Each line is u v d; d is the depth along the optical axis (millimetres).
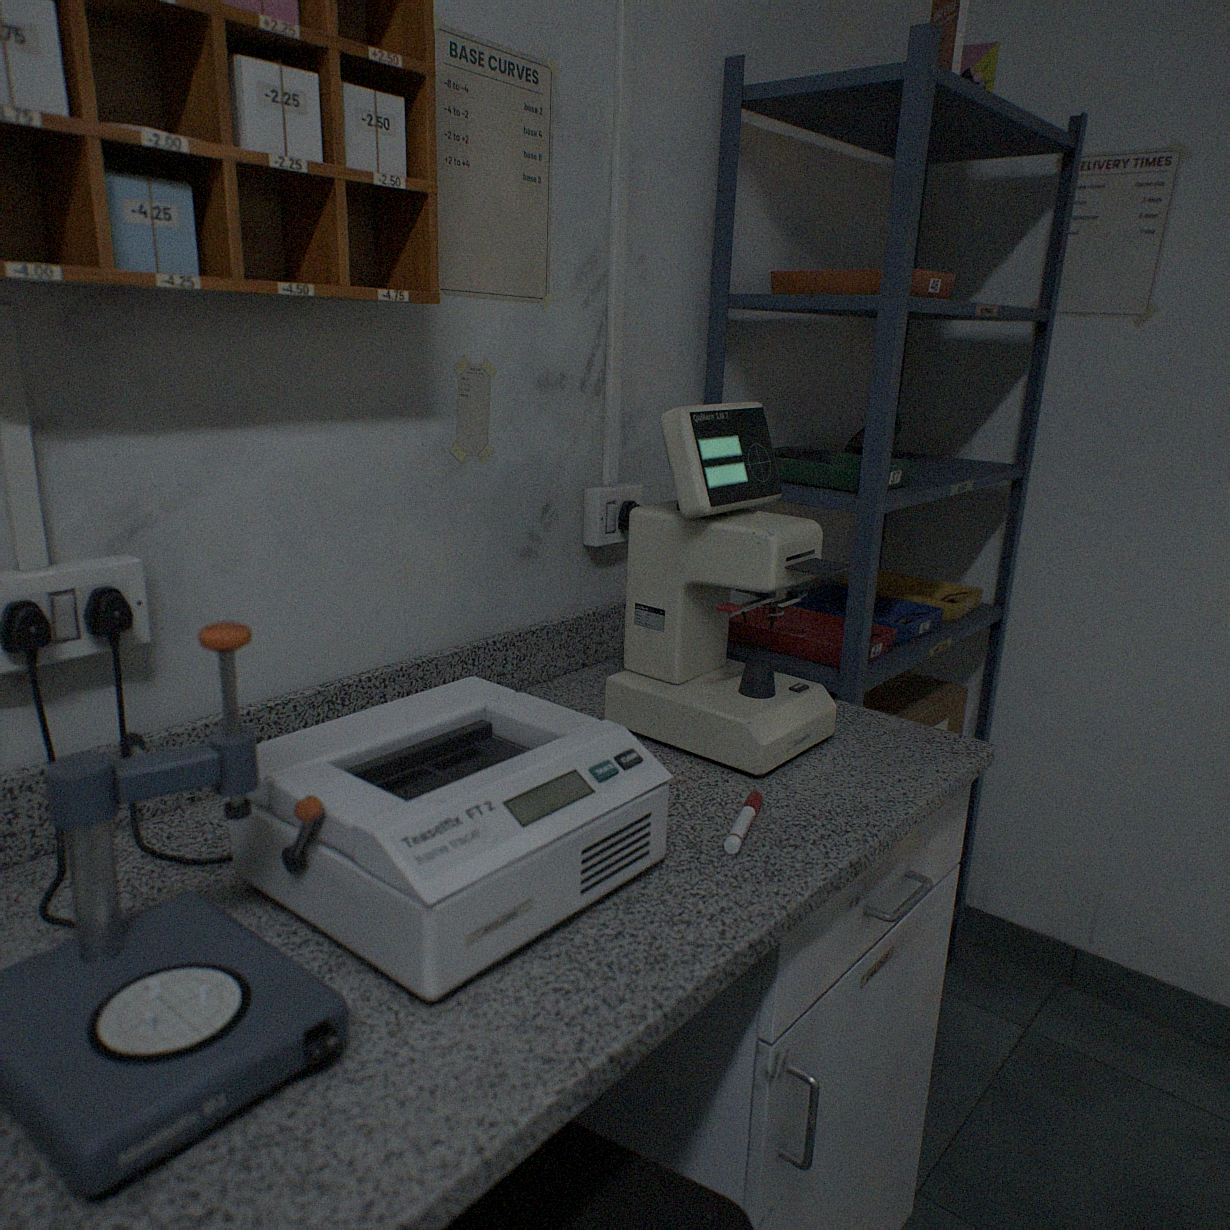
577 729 1003
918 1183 1745
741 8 1591
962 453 2210
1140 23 1858
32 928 882
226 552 1102
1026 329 2077
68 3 795
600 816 908
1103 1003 2236
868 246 2064
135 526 1020
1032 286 2055
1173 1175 1790
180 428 1035
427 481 1298
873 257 2090
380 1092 708
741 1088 1070
